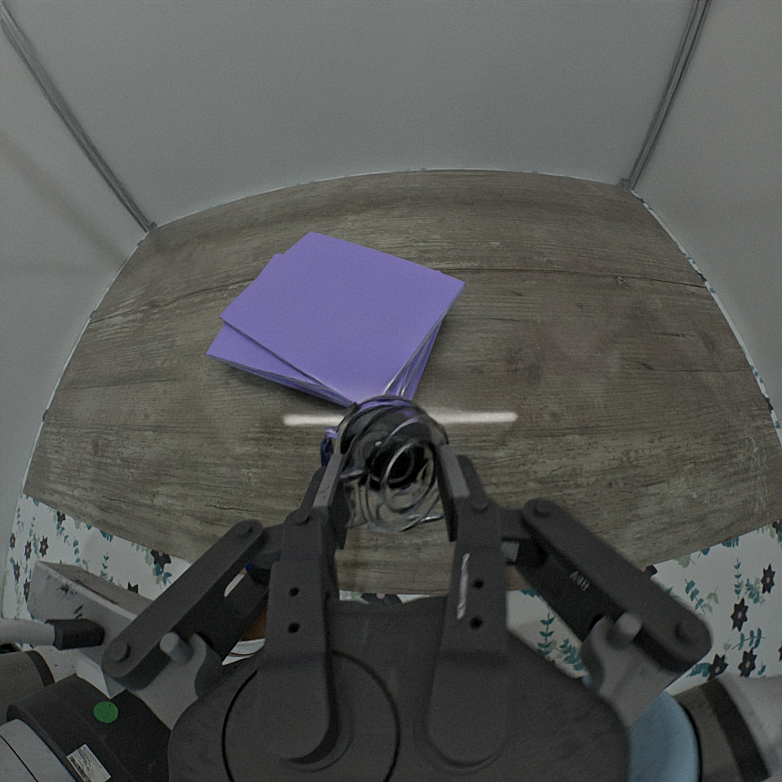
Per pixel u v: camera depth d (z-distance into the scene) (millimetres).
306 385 265
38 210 277
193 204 540
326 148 462
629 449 231
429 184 462
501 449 248
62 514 254
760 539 160
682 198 327
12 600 189
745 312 254
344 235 408
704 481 201
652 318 293
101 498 259
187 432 288
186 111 344
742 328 264
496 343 296
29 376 313
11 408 276
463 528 73
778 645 99
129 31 177
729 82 140
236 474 261
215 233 477
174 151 412
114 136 339
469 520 75
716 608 146
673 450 222
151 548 231
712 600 151
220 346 288
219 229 482
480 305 321
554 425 251
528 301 318
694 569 170
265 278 315
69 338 398
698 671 123
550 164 458
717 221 269
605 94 301
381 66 322
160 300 406
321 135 436
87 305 435
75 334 412
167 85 289
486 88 344
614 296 312
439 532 223
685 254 349
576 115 354
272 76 322
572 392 263
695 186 290
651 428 235
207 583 58
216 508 247
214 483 259
